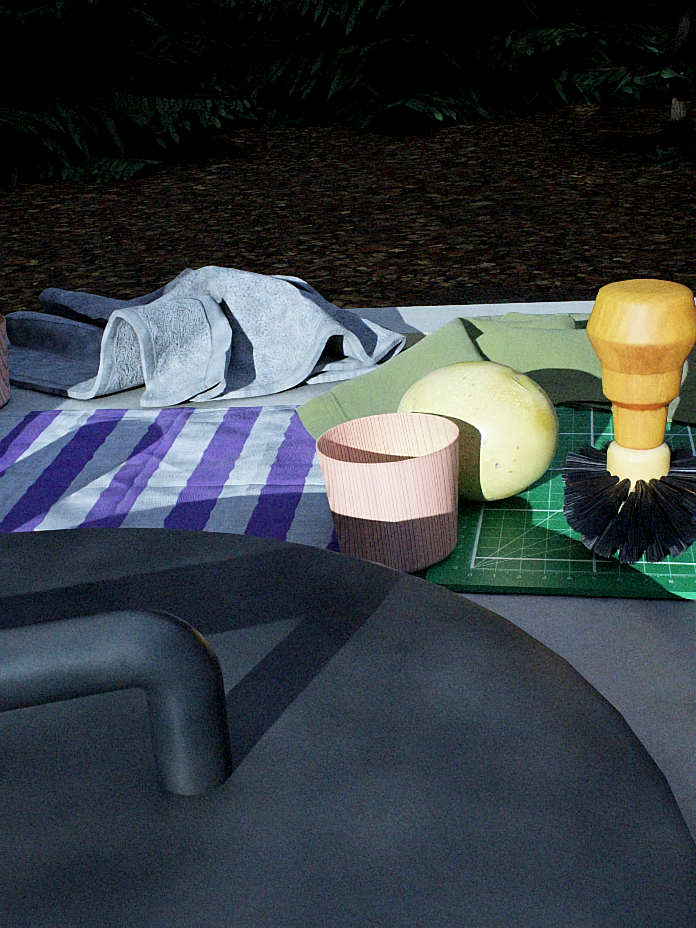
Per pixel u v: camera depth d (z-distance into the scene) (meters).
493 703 0.311
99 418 0.710
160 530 0.427
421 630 0.349
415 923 0.238
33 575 0.394
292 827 0.264
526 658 0.333
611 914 0.241
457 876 0.250
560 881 0.249
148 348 0.725
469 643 0.341
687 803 0.359
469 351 0.708
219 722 0.275
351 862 0.254
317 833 0.262
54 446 0.671
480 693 0.316
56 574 0.393
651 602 0.474
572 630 0.457
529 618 0.467
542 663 0.331
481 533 0.531
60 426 0.702
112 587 0.381
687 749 0.384
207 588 0.378
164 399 0.726
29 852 0.261
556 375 0.708
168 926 0.238
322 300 0.814
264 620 0.355
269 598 0.370
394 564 0.495
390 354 0.773
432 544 0.496
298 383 0.742
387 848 0.258
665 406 0.479
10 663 0.255
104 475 0.626
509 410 0.525
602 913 0.241
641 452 0.484
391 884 0.248
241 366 0.761
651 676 0.424
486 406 0.526
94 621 0.263
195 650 0.268
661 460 0.485
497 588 0.485
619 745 0.294
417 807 0.271
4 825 0.270
